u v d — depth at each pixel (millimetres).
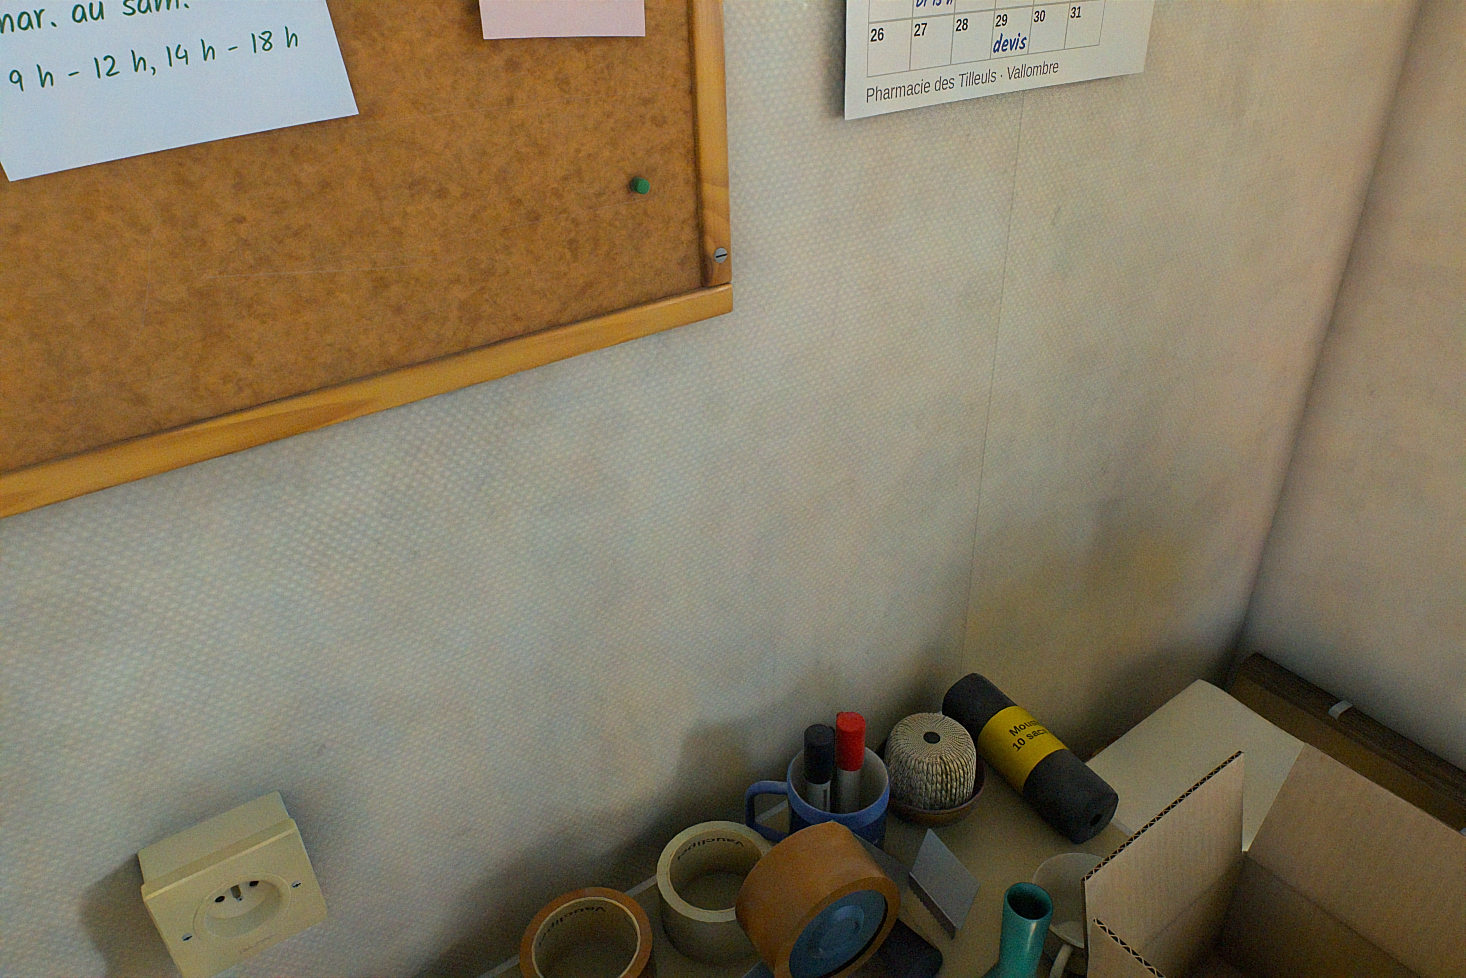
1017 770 875
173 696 561
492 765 718
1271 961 721
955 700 941
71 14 402
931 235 749
